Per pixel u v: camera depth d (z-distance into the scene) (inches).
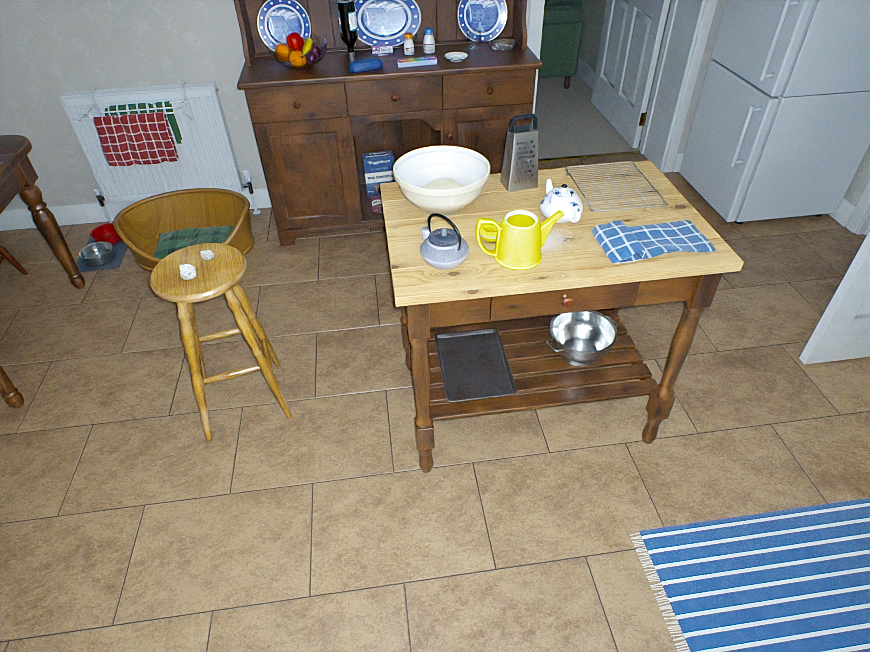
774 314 105.45
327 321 106.57
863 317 89.83
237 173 128.13
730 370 95.30
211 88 115.75
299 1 110.14
